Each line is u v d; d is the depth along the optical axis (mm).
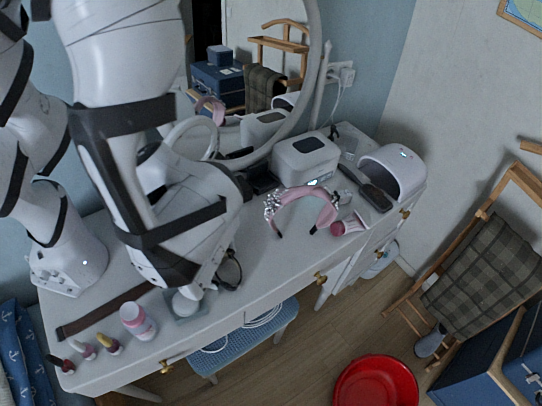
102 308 513
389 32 942
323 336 1239
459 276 885
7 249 566
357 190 838
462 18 781
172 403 953
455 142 1030
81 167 604
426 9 883
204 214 328
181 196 341
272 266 638
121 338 478
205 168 368
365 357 1044
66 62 438
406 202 828
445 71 944
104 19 163
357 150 983
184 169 366
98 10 157
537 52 598
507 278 711
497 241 726
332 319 1303
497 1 634
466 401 813
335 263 772
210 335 577
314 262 654
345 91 1027
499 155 875
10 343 482
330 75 891
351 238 711
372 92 1136
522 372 594
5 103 246
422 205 1291
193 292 488
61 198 432
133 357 456
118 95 200
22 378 445
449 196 1142
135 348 470
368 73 1035
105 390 473
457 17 795
